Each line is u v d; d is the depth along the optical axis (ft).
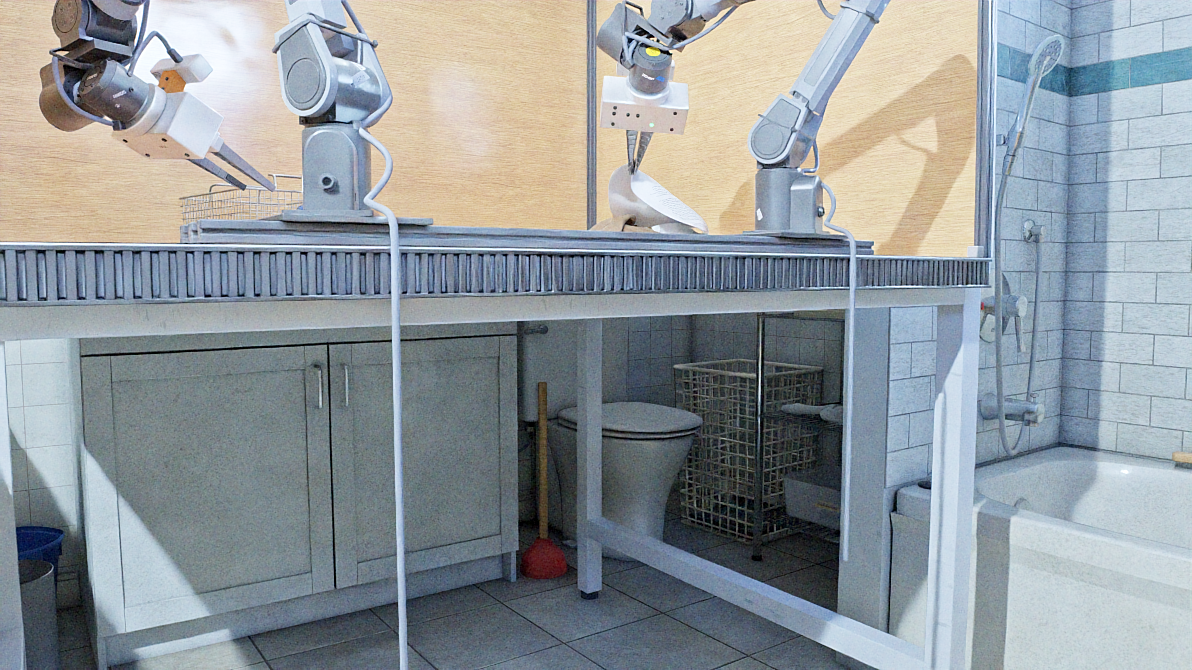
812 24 5.237
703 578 6.029
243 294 2.171
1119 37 6.640
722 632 6.658
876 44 4.852
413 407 7.036
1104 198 6.809
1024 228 6.614
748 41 5.702
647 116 4.156
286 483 6.448
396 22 6.224
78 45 3.002
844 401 5.983
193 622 6.285
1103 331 6.868
